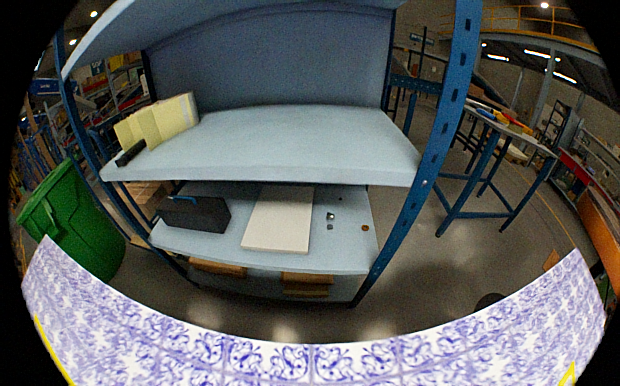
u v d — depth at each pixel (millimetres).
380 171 262
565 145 1409
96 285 123
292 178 277
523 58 2911
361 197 721
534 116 2378
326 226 609
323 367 124
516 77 5764
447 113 187
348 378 115
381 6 299
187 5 175
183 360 105
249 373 113
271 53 431
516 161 2327
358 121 421
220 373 106
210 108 545
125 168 274
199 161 274
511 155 2275
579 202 211
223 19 324
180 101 361
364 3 297
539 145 573
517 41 1908
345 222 623
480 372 88
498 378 71
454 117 189
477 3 75
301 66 464
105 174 269
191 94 389
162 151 319
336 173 268
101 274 591
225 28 354
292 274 785
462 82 155
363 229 596
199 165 264
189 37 349
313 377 116
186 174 274
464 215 985
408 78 1190
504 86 6545
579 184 1224
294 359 129
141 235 463
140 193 637
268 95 528
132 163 289
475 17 90
